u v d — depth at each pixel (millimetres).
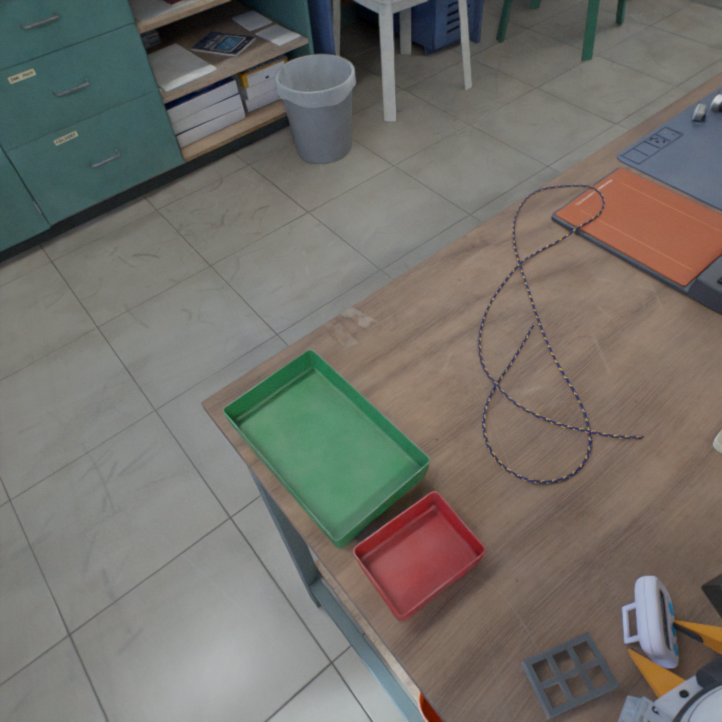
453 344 705
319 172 2220
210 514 1393
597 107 2368
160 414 1580
